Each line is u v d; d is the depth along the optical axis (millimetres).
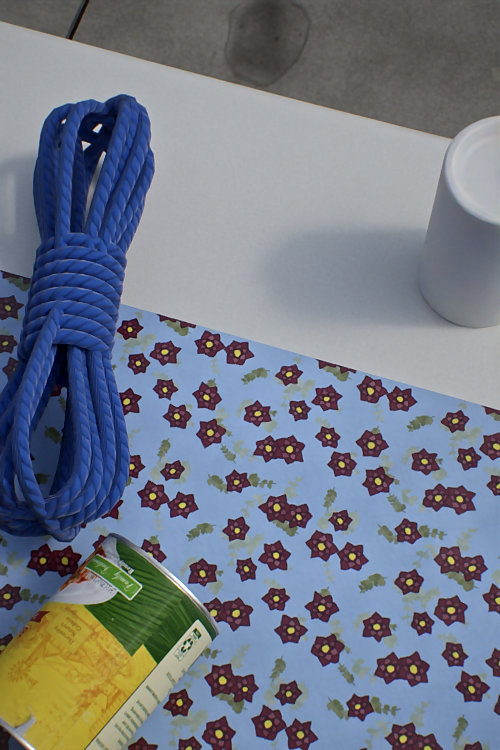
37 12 1792
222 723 664
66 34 1777
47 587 694
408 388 742
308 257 779
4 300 767
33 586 694
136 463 723
